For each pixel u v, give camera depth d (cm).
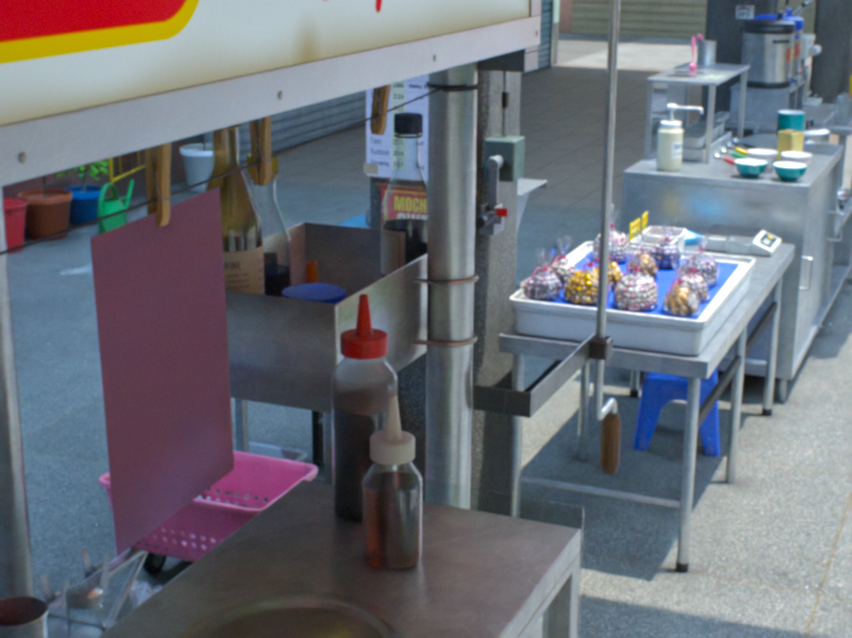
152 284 99.7
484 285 392.1
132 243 96.8
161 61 81.9
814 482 462.0
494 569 116.7
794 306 524.1
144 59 80.2
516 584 114.2
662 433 504.5
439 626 107.4
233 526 215.5
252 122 111.0
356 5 104.7
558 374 163.9
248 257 142.1
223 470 112.4
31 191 799.5
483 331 395.9
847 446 493.3
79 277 710.6
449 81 145.6
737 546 415.2
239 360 141.6
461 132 147.2
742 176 526.2
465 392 156.0
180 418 105.3
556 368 163.2
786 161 529.3
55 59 72.8
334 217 851.9
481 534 123.2
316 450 470.4
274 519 126.0
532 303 392.6
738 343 446.8
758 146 595.1
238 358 141.6
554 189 941.5
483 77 374.6
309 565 117.2
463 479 158.9
